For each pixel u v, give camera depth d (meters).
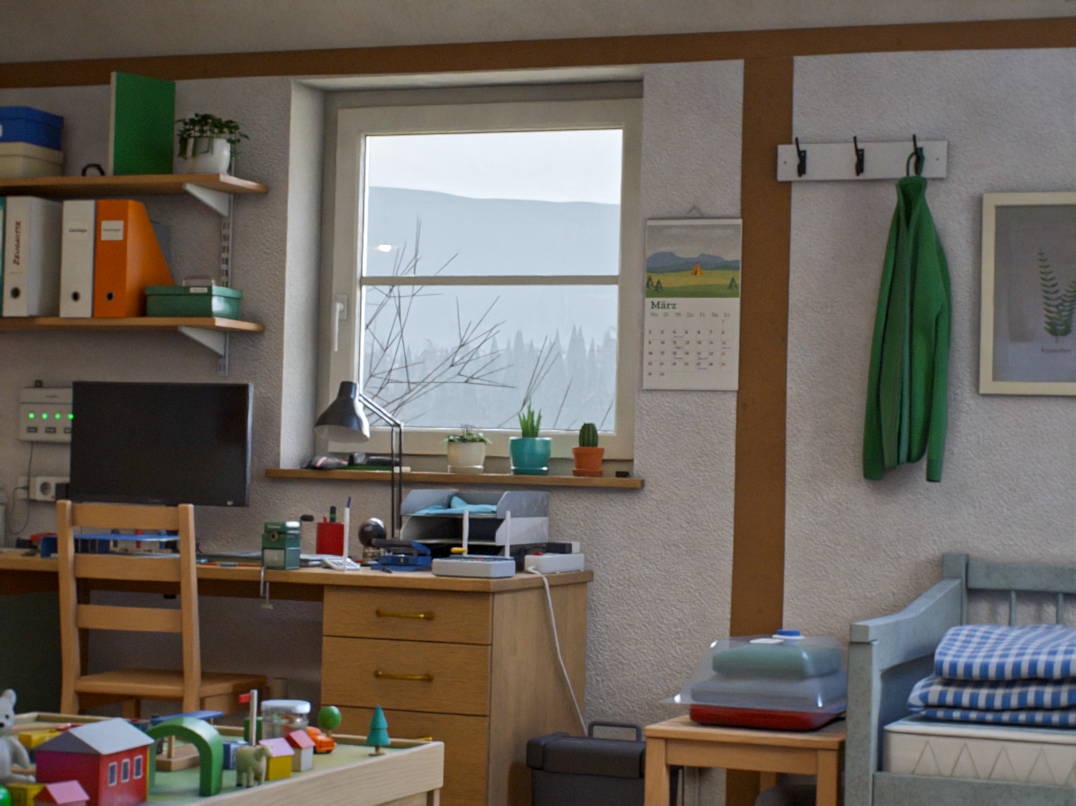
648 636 5.923
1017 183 5.632
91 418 6.337
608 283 6.214
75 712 5.593
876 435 5.647
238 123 6.403
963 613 5.570
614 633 5.956
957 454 5.659
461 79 6.261
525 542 5.807
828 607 5.759
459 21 6.114
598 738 5.478
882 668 4.806
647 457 5.943
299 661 6.273
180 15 6.356
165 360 6.457
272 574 5.496
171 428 6.247
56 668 6.431
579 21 6.008
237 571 5.529
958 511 5.653
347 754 3.839
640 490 5.946
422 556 5.664
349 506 6.050
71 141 6.593
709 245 5.898
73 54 6.582
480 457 6.143
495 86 6.361
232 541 6.360
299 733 3.643
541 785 5.411
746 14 5.850
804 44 5.835
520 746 5.500
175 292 6.200
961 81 5.691
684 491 5.904
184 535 5.453
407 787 3.787
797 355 5.812
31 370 6.611
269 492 6.325
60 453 6.566
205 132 6.201
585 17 5.993
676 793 5.460
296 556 5.541
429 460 6.378
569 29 6.038
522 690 5.507
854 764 4.711
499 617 5.367
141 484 6.274
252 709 3.851
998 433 5.626
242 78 6.404
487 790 5.323
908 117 5.734
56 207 6.380
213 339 6.321
